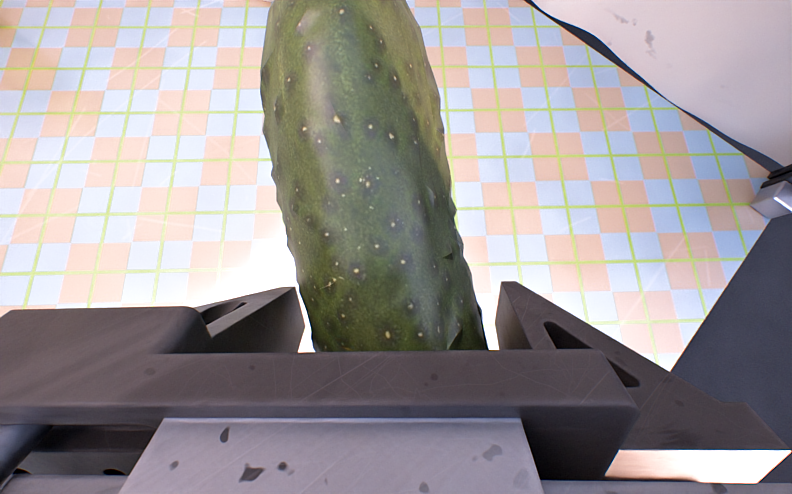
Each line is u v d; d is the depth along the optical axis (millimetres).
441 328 76
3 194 385
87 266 365
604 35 453
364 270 72
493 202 395
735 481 57
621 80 444
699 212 397
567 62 450
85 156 399
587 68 448
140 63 435
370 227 71
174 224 380
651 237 388
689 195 403
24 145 402
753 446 52
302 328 101
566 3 447
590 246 383
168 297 359
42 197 385
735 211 398
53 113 414
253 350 69
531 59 450
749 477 56
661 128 426
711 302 369
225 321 63
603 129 424
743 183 408
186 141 407
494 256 378
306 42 70
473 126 421
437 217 81
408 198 74
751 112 390
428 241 77
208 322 73
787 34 324
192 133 410
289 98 72
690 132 425
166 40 446
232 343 61
